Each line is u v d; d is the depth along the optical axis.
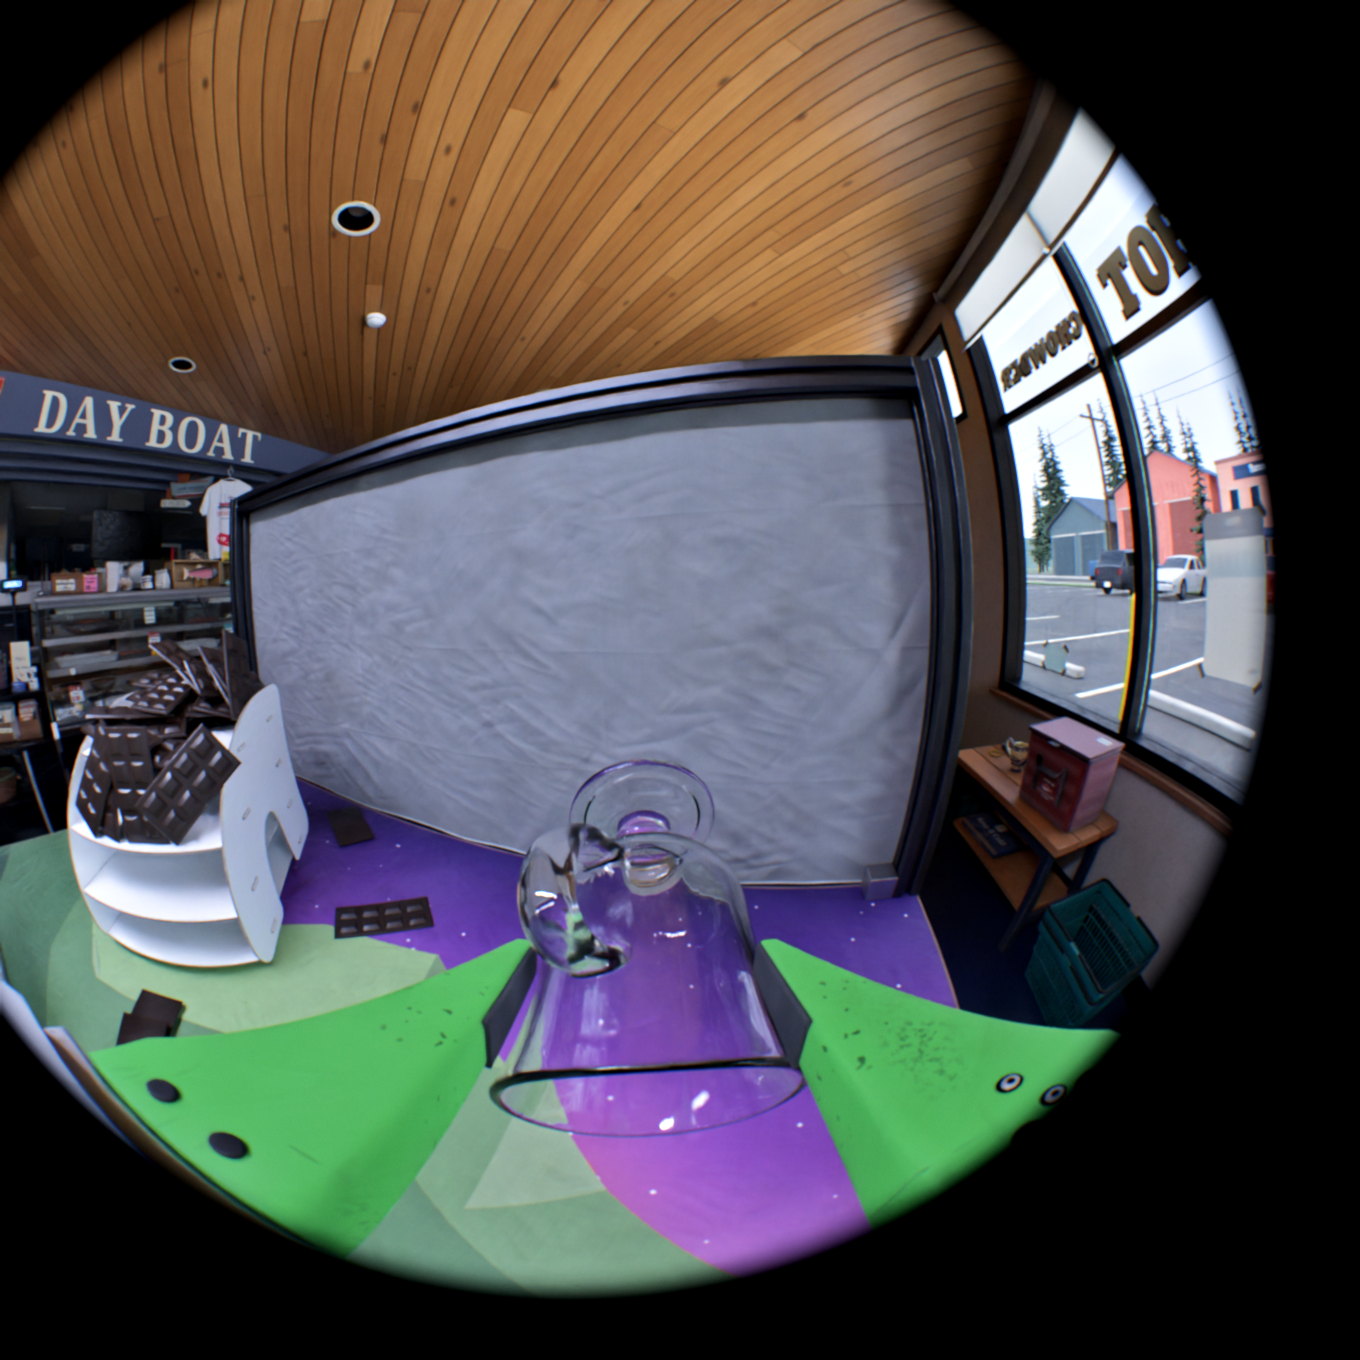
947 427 0.325
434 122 0.752
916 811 0.355
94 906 0.188
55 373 1.052
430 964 0.350
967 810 1.208
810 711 0.442
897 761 0.396
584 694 0.547
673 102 0.700
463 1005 0.050
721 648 0.477
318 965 0.311
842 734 0.426
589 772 0.550
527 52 0.512
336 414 2.940
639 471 0.504
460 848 0.603
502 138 0.868
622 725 0.529
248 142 0.561
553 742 0.563
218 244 0.972
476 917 0.441
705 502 0.476
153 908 0.227
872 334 1.871
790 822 0.450
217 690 0.459
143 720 0.356
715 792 0.483
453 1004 0.050
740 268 1.552
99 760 0.255
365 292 1.617
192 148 0.447
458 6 0.297
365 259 1.386
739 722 0.471
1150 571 0.421
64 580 1.376
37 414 1.036
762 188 1.032
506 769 0.595
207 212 0.777
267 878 0.377
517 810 0.591
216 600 2.505
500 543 0.577
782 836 0.454
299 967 0.299
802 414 0.428
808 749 0.443
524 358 2.469
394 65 0.476
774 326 2.002
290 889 0.438
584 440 0.529
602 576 0.530
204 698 0.430
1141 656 0.444
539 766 0.570
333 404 2.762
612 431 0.515
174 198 0.614
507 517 0.570
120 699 0.393
